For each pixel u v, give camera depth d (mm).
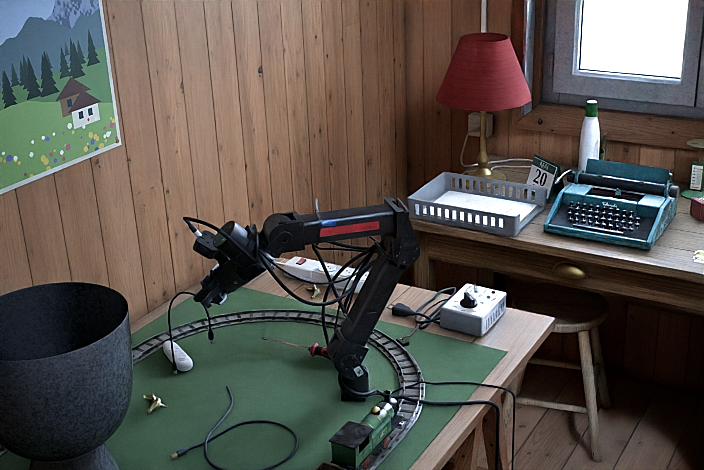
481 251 2866
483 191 3045
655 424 3197
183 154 2504
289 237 1878
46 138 2100
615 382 3438
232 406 2074
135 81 2309
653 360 3400
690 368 3340
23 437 1633
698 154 3064
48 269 2173
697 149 3042
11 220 2058
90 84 2184
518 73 2998
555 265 2756
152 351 2294
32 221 2109
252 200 2804
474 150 3460
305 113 2969
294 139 2941
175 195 2504
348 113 3190
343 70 3118
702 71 2968
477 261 2885
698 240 2699
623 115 3123
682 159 3095
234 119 2666
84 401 1629
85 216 2243
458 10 3300
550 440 3137
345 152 3217
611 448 3087
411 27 3413
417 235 2971
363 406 2056
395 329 2356
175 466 1889
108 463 1802
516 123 3323
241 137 2707
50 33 2061
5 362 1564
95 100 2205
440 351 2252
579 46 3156
